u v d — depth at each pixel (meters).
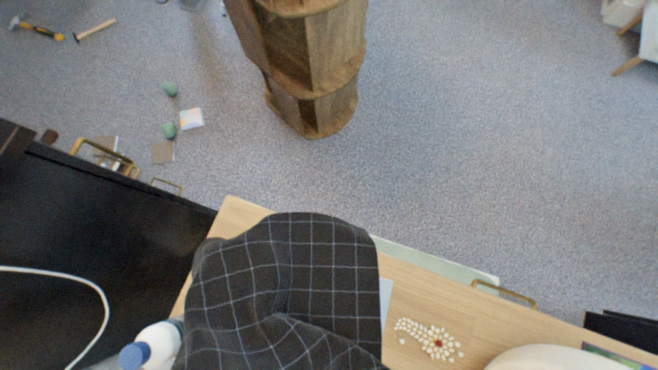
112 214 0.486
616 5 1.378
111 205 0.478
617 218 1.200
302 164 1.264
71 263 0.441
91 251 0.470
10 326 0.381
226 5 0.781
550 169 1.254
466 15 1.454
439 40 1.418
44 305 0.420
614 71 1.354
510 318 0.415
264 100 1.341
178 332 0.337
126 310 0.615
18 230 0.350
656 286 1.133
